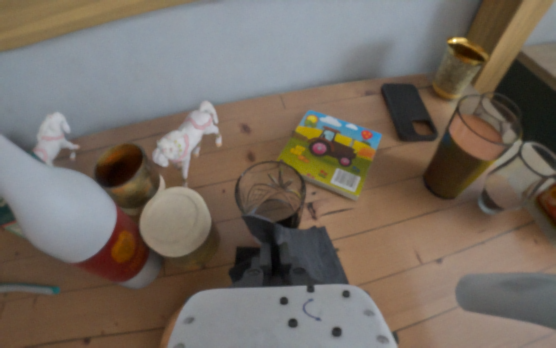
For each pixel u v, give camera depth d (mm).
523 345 278
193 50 478
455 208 392
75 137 561
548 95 551
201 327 111
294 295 136
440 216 387
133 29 416
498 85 686
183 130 382
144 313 324
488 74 556
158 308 328
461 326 298
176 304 332
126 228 275
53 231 195
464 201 398
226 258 366
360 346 96
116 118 553
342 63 576
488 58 448
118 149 393
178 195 335
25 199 176
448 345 287
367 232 380
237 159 462
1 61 386
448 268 342
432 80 575
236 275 326
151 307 329
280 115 517
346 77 610
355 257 360
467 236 365
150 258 327
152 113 569
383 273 345
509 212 382
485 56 458
